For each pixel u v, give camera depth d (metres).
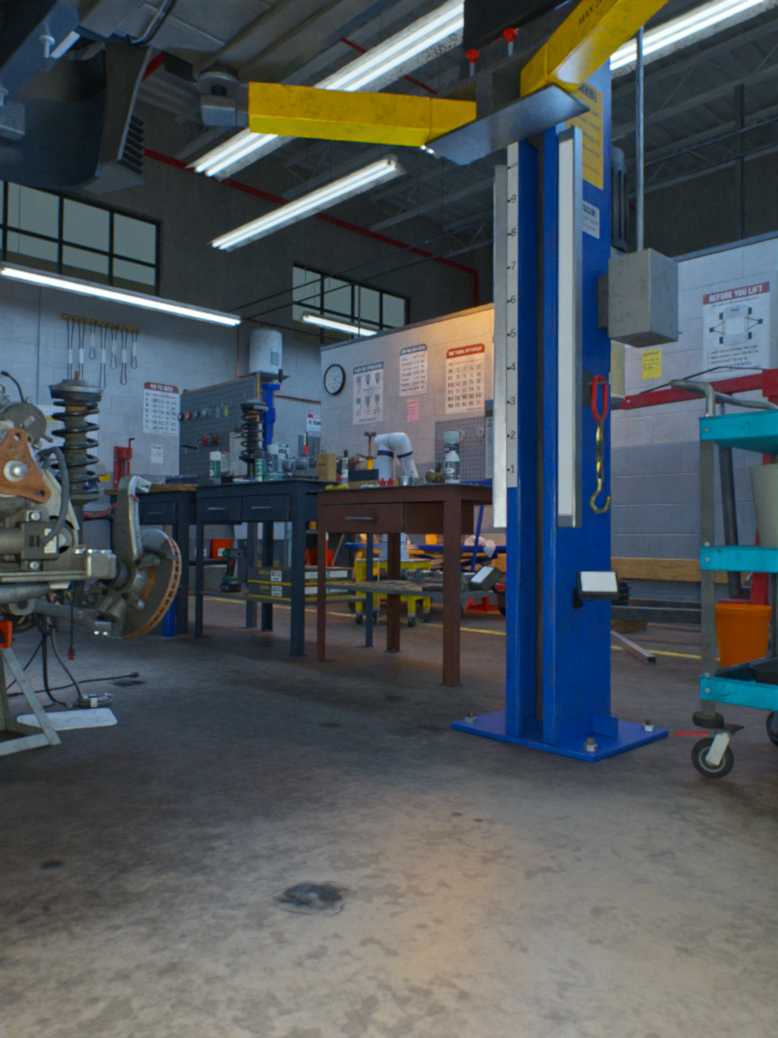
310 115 2.254
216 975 1.076
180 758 2.103
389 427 7.315
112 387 8.388
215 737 2.320
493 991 1.044
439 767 2.040
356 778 1.943
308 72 7.250
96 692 2.952
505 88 2.226
